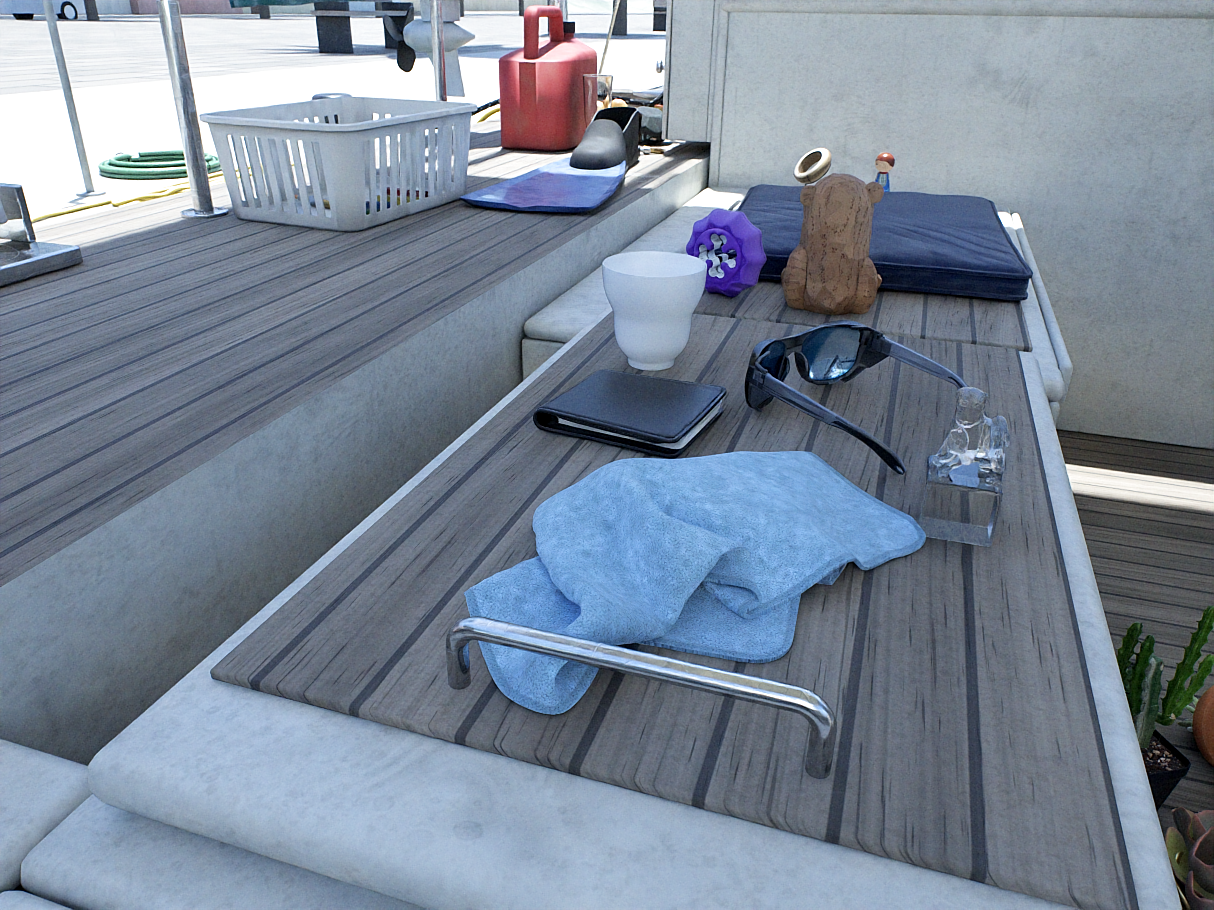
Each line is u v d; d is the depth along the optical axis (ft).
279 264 3.282
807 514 1.679
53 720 1.598
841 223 3.182
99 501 1.713
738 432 2.122
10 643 1.492
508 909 1.040
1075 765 1.194
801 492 1.755
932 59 5.158
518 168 5.292
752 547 1.569
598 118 5.397
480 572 1.584
